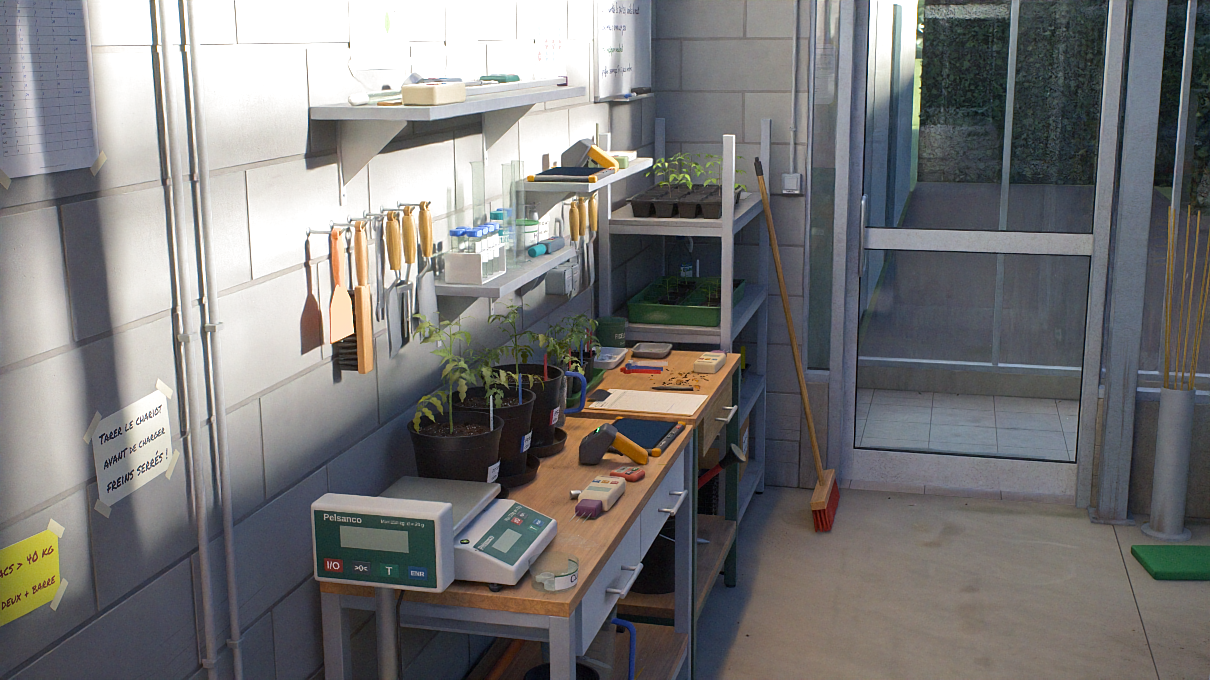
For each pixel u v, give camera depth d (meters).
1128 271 4.973
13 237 1.756
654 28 5.311
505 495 3.025
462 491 2.765
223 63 2.234
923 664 4.021
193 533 2.213
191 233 2.165
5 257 1.743
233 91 2.269
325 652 2.657
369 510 2.417
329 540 2.446
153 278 2.068
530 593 2.545
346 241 2.717
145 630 2.092
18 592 1.796
